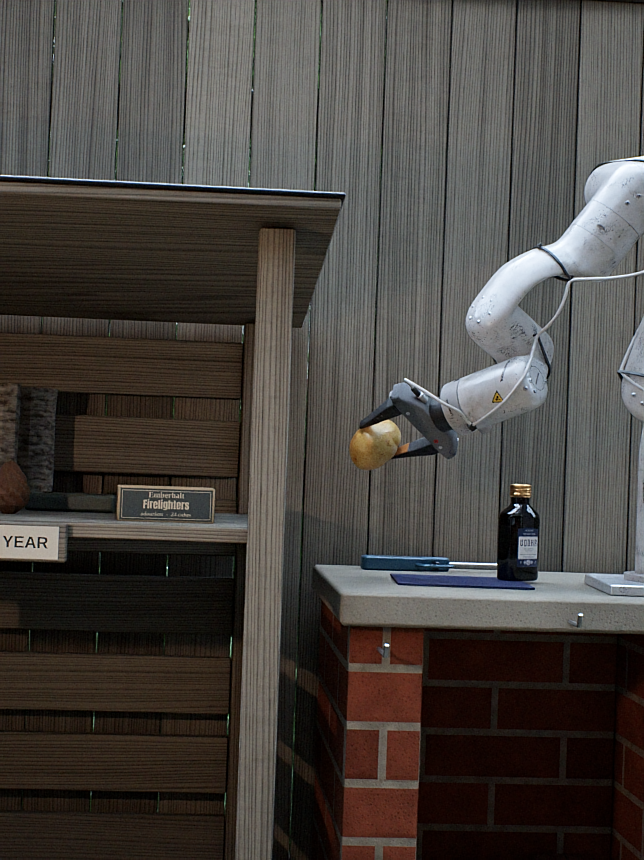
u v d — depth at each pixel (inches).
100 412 95.66
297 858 96.14
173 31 96.49
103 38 96.10
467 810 93.29
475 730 93.41
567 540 97.89
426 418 82.22
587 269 79.85
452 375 97.51
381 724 77.30
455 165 97.77
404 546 97.04
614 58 98.70
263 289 72.54
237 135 96.66
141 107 96.24
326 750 87.30
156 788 93.55
